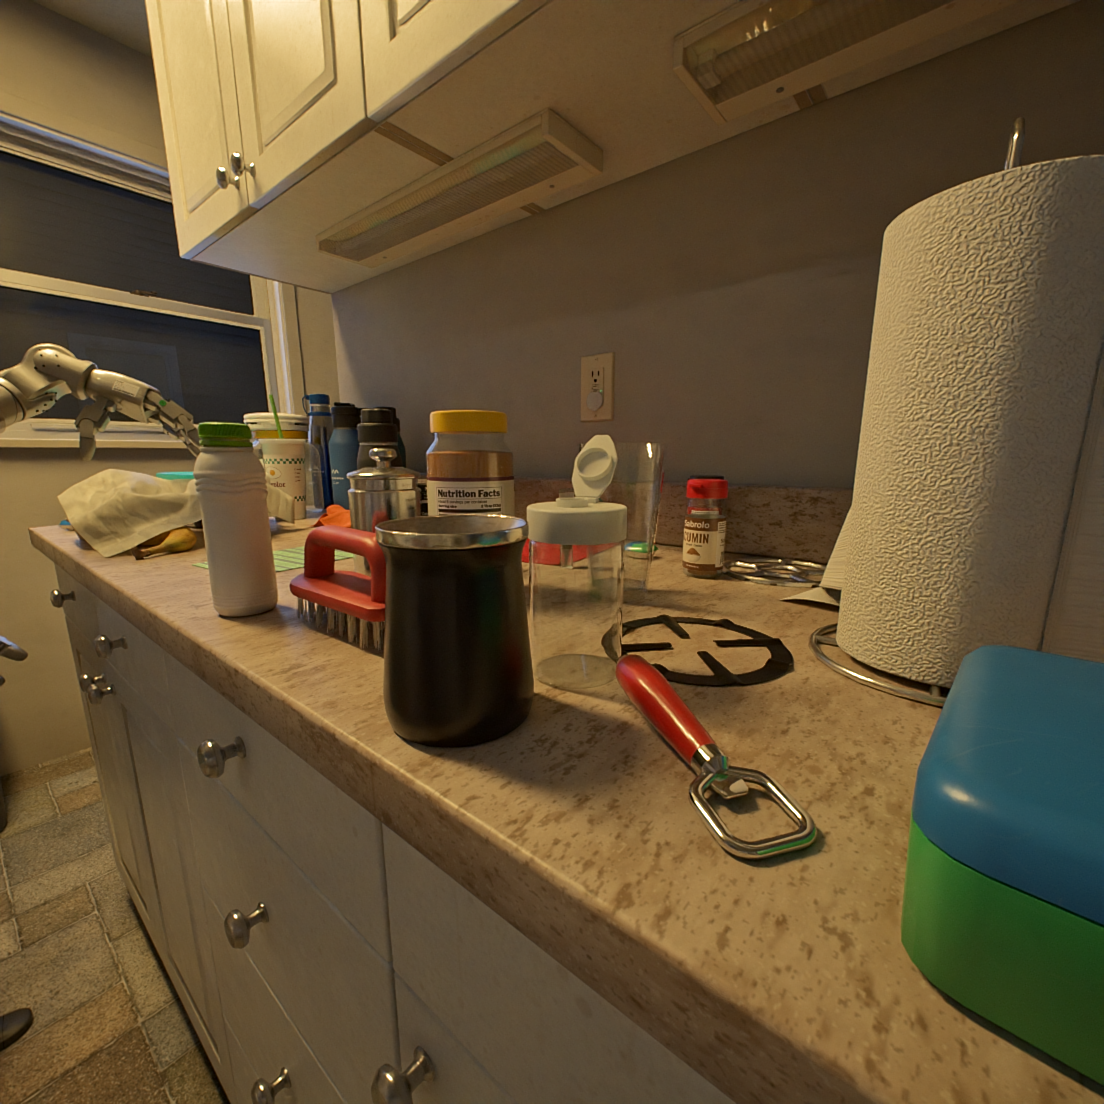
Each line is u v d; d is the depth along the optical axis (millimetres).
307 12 714
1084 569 292
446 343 1146
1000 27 529
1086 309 259
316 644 400
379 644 400
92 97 1682
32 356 705
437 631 246
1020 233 260
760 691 320
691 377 804
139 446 1857
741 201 719
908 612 317
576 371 939
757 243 715
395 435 864
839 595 514
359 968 371
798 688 324
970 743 149
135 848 976
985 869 125
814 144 655
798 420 717
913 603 314
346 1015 403
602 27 529
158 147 1825
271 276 1267
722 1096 180
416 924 305
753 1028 138
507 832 201
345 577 460
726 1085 147
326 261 1169
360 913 354
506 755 252
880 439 325
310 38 719
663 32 535
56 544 848
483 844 204
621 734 271
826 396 691
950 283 281
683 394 817
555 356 963
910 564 313
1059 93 518
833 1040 130
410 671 253
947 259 281
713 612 479
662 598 525
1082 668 200
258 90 833
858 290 650
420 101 639
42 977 1061
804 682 332
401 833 245
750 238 719
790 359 711
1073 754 143
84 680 858
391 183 833
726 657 373
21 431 1692
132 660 714
